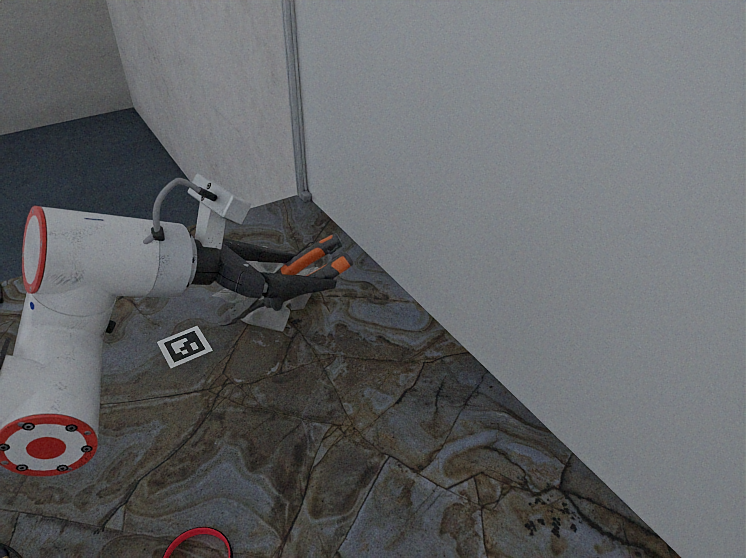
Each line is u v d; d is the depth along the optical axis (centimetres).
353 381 82.6
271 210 120.4
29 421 42.4
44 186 282.4
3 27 304.0
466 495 68.2
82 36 328.4
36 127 341.6
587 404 67.5
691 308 50.6
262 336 89.8
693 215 47.4
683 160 46.6
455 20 64.9
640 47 46.4
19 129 336.9
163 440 74.0
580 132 54.9
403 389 81.5
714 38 41.0
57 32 320.0
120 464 70.9
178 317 93.2
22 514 65.2
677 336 53.0
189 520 65.2
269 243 110.5
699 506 57.4
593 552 62.6
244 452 72.7
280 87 144.1
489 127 66.1
